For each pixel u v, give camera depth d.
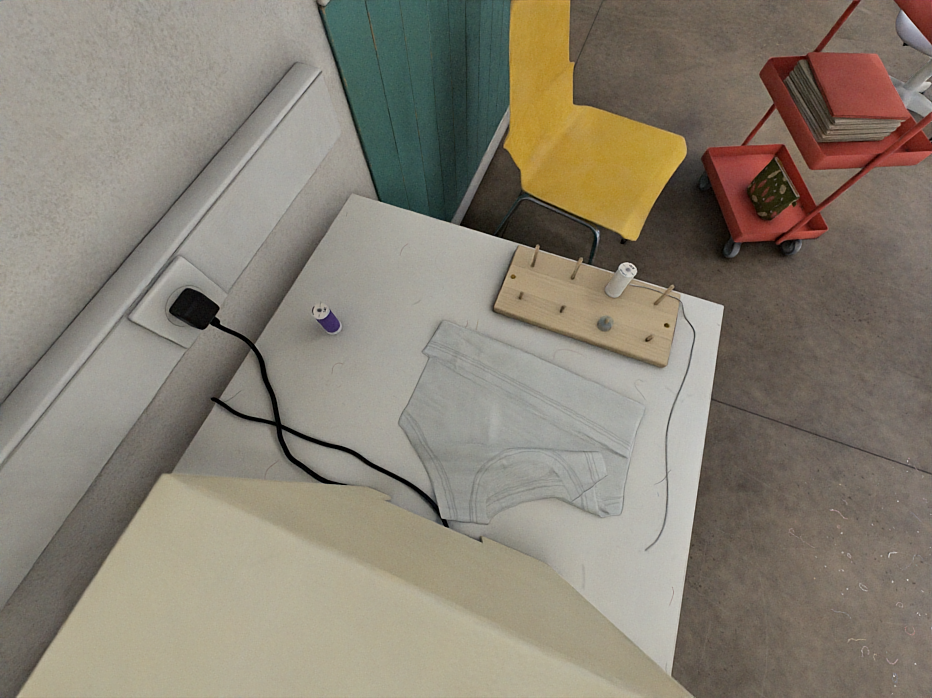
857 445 1.192
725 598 1.041
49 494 0.363
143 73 0.354
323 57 0.558
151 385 0.428
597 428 0.488
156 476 0.526
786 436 1.205
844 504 1.127
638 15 2.074
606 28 2.033
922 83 1.553
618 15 2.077
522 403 0.502
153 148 0.383
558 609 0.209
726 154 1.522
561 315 0.540
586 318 0.537
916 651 0.991
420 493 0.460
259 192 0.481
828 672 0.977
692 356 0.528
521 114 0.963
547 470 0.463
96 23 0.312
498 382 0.513
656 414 0.498
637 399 0.506
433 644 0.133
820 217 1.356
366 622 0.136
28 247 0.318
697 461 0.475
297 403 0.509
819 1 2.104
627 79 1.872
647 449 0.481
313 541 0.148
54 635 0.460
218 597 0.140
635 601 0.419
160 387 0.441
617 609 0.416
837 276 1.427
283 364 0.531
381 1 0.626
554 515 0.453
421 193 1.061
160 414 0.498
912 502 1.127
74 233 0.345
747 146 1.491
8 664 0.419
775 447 1.192
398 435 0.492
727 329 1.350
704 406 0.501
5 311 0.318
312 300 0.570
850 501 1.130
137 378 0.409
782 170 1.324
